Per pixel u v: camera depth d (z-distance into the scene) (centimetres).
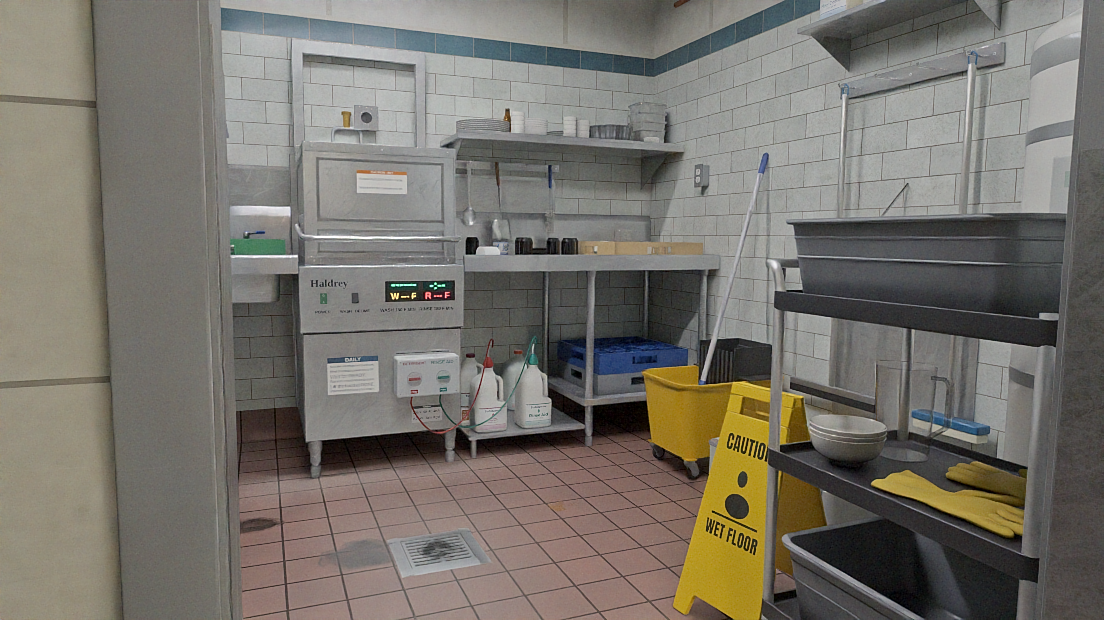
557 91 381.0
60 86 37.3
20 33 36.4
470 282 372.4
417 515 249.3
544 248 361.9
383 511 252.7
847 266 137.8
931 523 118.2
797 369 299.8
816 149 286.1
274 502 260.3
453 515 249.6
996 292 110.5
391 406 293.3
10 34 36.3
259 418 338.6
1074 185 92.3
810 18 287.2
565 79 382.1
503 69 368.6
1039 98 154.3
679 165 379.7
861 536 164.1
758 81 318.0
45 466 38.6
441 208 296.2
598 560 215.8
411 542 226.8
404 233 291.6
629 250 337.3
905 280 125.7
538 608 187.5
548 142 343.5
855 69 266.3
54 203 37.7
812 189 288.8
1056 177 146.0
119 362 38.4
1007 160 213.2
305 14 330.2
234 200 326.2
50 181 37.5
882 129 255.6
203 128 39.9
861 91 261.4
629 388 344.6
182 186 38.8
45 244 37.7
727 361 299.0
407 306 290.8
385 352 290.3
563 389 351.8
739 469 179.7
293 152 333.8
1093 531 90.8
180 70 38.3
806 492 180.1
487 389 315.2
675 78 381.0
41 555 38.9
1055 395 95.3
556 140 345.0
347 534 232.9
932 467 150.6
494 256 303.2
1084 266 90.9
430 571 207.4
